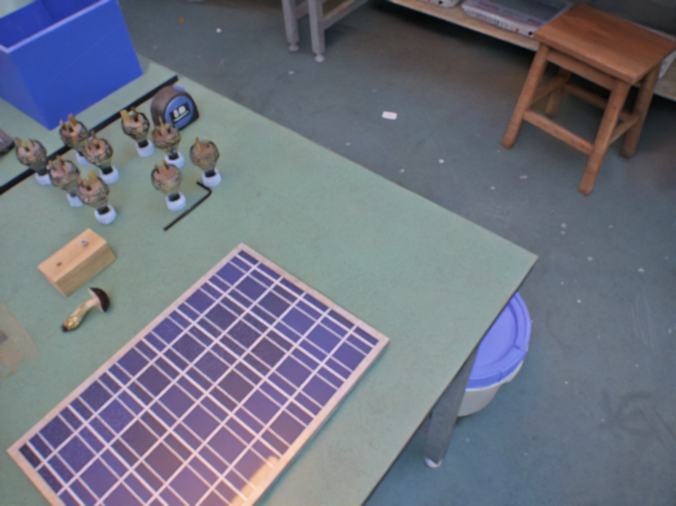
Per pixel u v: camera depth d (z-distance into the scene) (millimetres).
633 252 1688
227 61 2435
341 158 855
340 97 2237
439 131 2081
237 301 676
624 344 1493
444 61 2371
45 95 889
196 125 920
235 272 704
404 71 2335
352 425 589
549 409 1388
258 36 2557
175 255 746
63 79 900
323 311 662
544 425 1362
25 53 831
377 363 634
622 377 1433
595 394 1407
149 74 1021
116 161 871
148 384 610
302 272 720
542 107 2150
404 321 667
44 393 625
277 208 793
